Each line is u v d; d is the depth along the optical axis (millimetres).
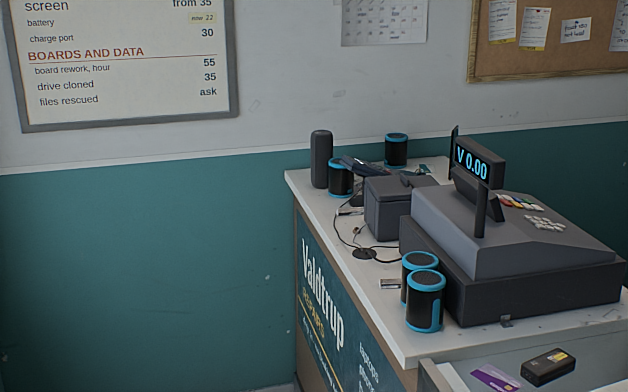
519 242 1368
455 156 1429
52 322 2252
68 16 1930
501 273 1382
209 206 2261
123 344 2354
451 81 2348
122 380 2403
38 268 2173
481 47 2320
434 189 1639
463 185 1561
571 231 1515
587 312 1456
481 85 2386
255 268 2392
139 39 2005
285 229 2371
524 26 2337
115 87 2035
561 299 1440
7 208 2079
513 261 1380
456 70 2338
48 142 2045
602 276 1449
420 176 1871
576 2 2360
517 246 1369
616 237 2812
